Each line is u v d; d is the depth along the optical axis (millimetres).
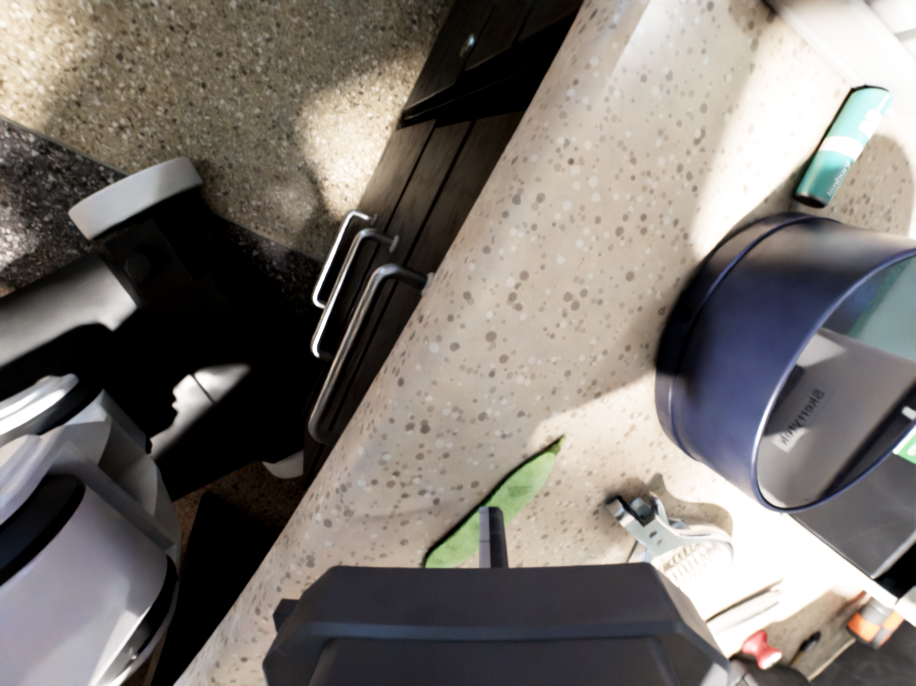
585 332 179
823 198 171
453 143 355
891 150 191
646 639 93
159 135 698
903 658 471
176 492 790
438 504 194
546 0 279
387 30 735
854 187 193
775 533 312
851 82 166
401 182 486
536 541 225
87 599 298
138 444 583
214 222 719
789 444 160
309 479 417
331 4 694
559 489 213
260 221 805
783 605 383
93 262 603
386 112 792
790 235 164
